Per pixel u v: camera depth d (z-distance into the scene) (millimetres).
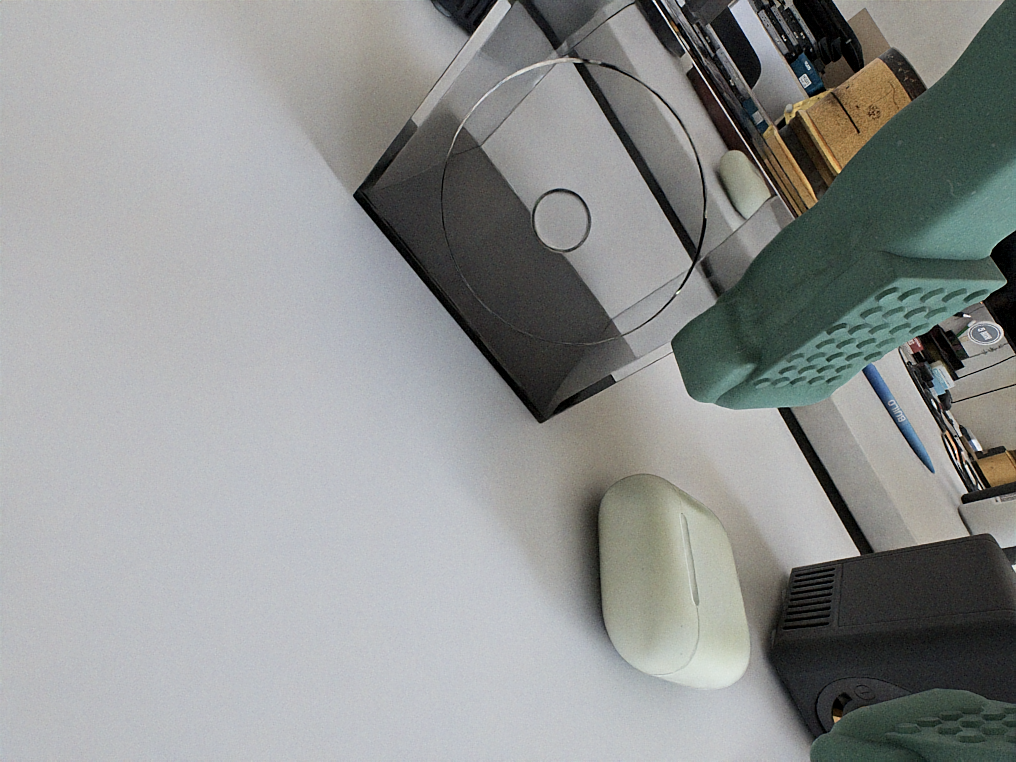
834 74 2652
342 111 138
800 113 513
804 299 79
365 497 94
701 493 191
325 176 123
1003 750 57
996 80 56
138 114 95
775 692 167
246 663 70
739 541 197
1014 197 61
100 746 57
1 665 55
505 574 109
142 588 66
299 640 76
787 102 1725
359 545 89
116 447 70
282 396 91
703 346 92
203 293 89
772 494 245
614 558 121
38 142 80
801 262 81
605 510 131
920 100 64
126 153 90
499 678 97
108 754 57
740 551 194
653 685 127
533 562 116
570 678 109
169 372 79
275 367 92
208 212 96
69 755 55
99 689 59
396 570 92
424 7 206
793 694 165
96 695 59
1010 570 158
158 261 86
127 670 61
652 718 121
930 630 143
